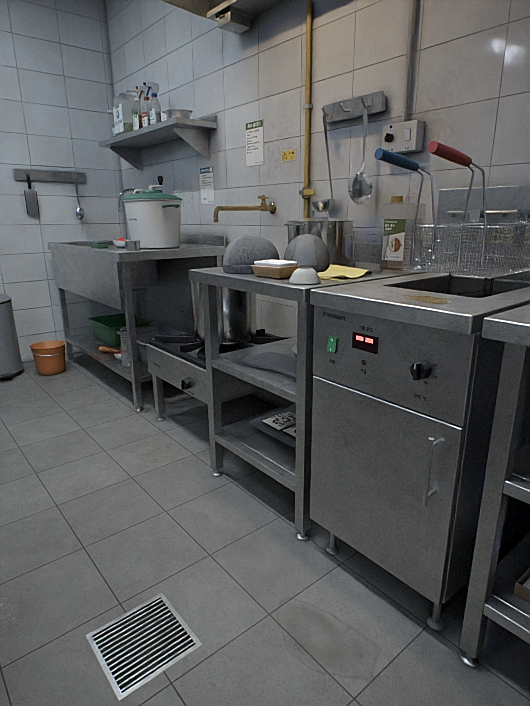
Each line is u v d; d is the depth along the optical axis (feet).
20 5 9.737
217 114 8.299
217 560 4.765
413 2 5.096
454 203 4.828
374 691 3.444
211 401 5.973
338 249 5.677
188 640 3.870
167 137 9.304
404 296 3.623
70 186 11.134
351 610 4.151
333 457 4.264
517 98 4.567
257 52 7.223
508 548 4.909
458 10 4.832
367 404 3.817
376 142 5.891
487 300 3.431
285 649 3.782
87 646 3.819
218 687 3.480
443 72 5.074
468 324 2.948
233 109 7.931
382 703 3.358
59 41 10.332
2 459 6.784
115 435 7.507
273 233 7.747
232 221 8.565
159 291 11.431
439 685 3.484
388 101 5.651
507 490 3.103
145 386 9.668
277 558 4.787
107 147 10.587
